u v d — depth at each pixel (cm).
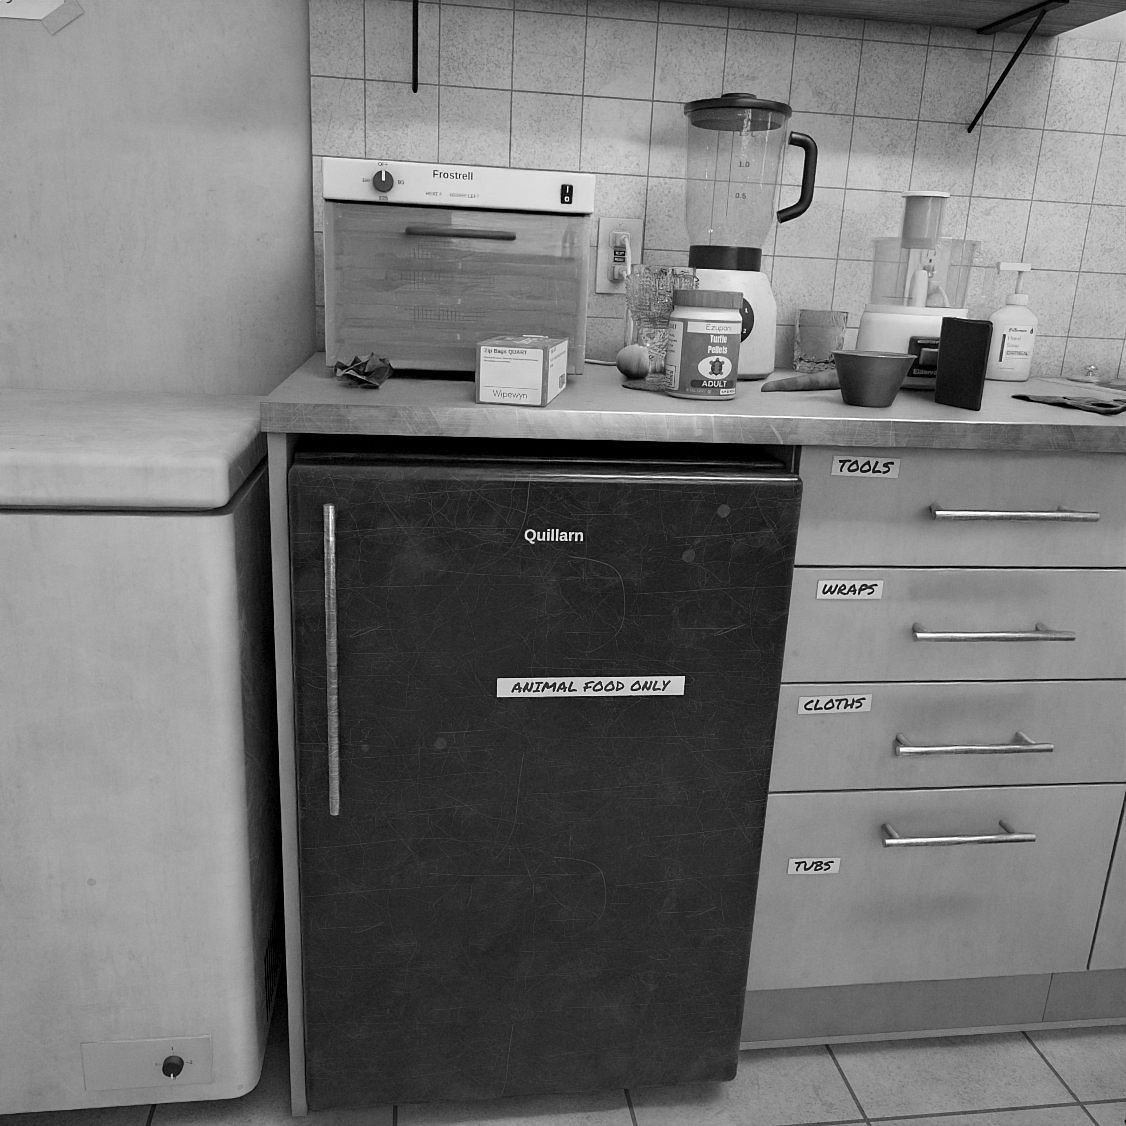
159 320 156.7
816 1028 145.8
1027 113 164.2
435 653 110.5
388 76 149.8
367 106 150.5
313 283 158.3
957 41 159.5
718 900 124.7
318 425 101.9
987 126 163.9
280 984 153.4
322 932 118.3
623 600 111.8
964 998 148.0
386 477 104.4
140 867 116.3
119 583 106.8
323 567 106.1
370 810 114.7
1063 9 146.0
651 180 159.1
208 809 115.4
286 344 160.3
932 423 111.0
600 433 106.2
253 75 149.0
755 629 115.0
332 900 117.3
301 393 108.4
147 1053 123.1
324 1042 122.6
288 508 108.0
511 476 106.3
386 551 106.5
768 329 143.9
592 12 151.1
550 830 118.7
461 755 114.4
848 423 109.6
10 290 152.6
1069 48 162.2
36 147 147.7
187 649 109.8
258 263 156.3
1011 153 165.7
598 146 156.6
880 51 158.4
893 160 163.4
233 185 152.8
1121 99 165.7
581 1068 129.0
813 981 135.2
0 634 106.6
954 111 162.5
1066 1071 143.6
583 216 124.1
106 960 119.0
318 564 105.9
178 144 150.2
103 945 118.4
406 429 103.2
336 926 118.3
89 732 110.9
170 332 157.4
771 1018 144.2
